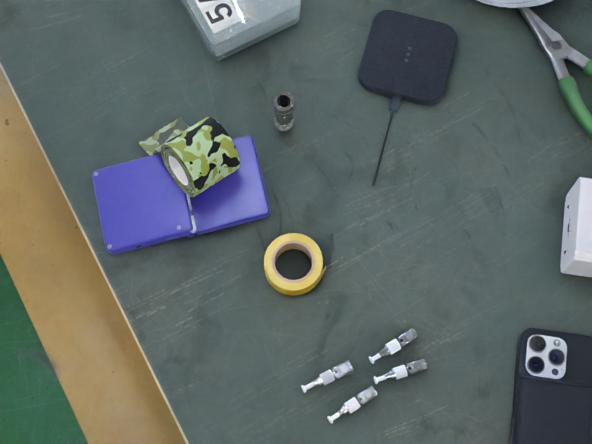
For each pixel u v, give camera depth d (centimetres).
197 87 102.7
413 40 102.9
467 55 103.9
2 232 182.1
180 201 96.5
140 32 104.6
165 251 97.4
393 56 102.5
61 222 182.7
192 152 92.3
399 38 103.0
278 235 97.9
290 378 93.7
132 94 102.5
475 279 96.6
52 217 182.9
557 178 99.8
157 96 102.4
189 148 92.4
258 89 102.7
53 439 170.7
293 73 103.2
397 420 92.5
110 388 173.5
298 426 92.3
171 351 94.4
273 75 103.2
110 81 102.9
